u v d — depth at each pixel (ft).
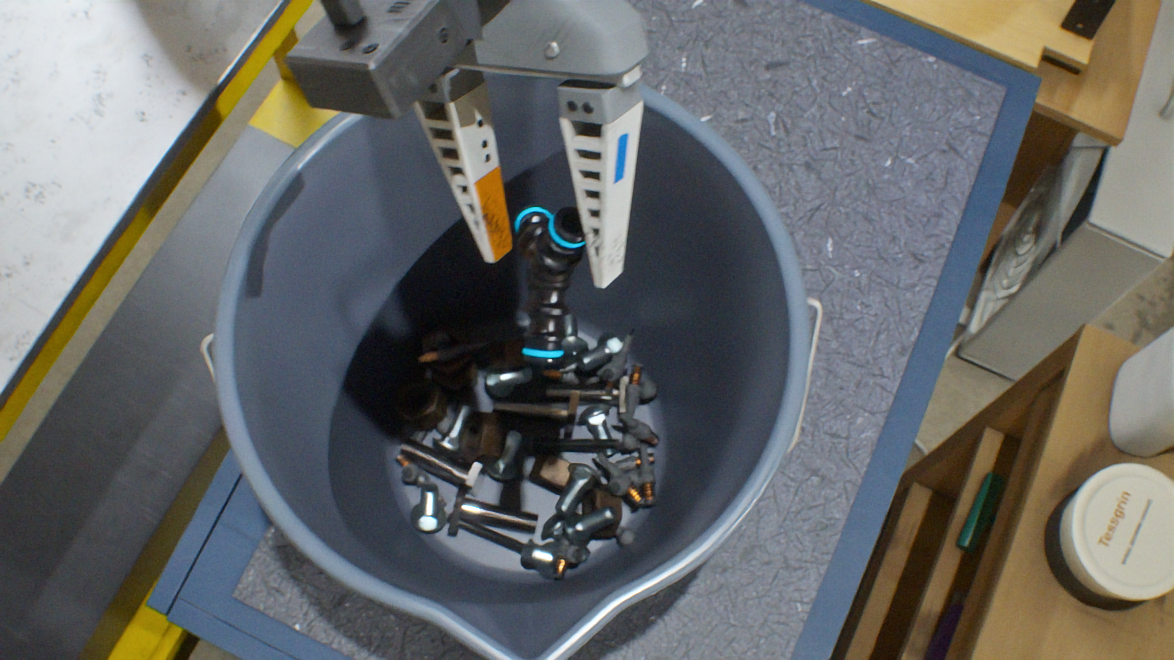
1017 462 3.748
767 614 2.714
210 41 3.190
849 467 2.832
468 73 1.525
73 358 6.018
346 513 2.286
